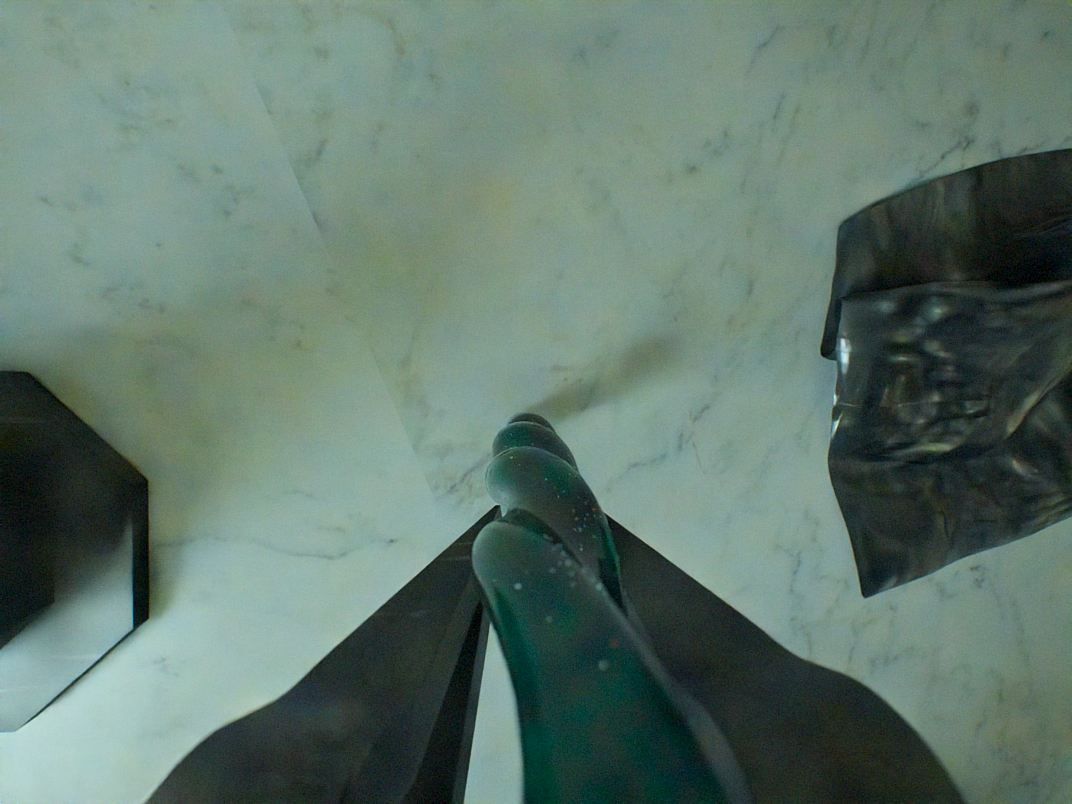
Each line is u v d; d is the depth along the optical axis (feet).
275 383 0.692
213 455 0.688
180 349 0.670
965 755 0.925
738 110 0.749
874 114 0.783
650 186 0.739
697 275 0.763
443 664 0.188
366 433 0.717
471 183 0.700
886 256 0.758
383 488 0.728
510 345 0.729
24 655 0.647
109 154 0.638
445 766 0.206
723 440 0.794
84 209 0.639
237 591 0.709
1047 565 0.914
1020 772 0.949
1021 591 0.911
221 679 0.717
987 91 0.810
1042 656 0.932
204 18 0.640
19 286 0.635
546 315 0.733
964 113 0.807
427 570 0.244
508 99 0.698
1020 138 0.827
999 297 0.614
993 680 0.919
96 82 0.628
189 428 0.681
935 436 0.767
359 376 0.709
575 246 0.730
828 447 0.824
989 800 0.943
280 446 0.701
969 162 0.816
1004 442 0.863
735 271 0.771
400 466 0.729
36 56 0.616
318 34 0.654
